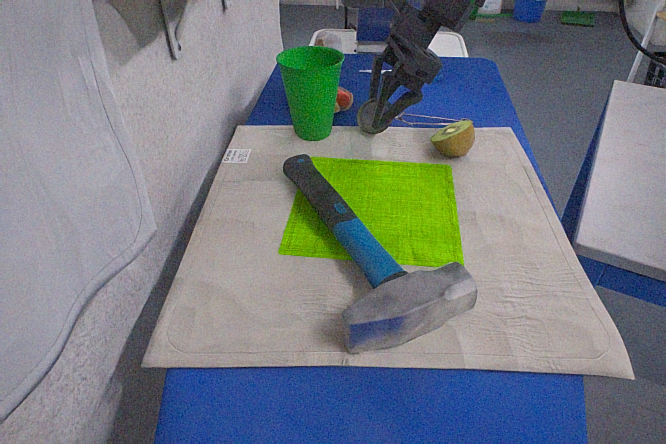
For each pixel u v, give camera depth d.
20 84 0.217
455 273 0.384
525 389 0.353
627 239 0.500
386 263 0.404
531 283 0.433
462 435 0.327
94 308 0.411
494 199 0.531
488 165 0.585
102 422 0.433
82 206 0.261
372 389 0.354
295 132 0.636
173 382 0.360
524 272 0.444
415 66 0.523
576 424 0.332
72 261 0.259
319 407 0.343
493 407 0.342
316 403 0.346
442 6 0.533
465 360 0.370
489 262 0.455
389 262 0.405
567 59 3.177
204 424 0.334
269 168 0.584
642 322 1.485
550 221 0.500
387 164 0.587
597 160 0.620
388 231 0.489
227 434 0.328
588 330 0.385
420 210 0.516
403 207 0.520
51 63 0.236
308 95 0.578
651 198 0.555
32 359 0.226
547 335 0.386
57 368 0.369
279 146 0.624
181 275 0.443
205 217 0.509
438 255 0.461
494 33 3.592
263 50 0.928
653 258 0.478
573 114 2.567
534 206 0.520
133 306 0.477
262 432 0.329
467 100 0.730
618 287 0.505
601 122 0.786
